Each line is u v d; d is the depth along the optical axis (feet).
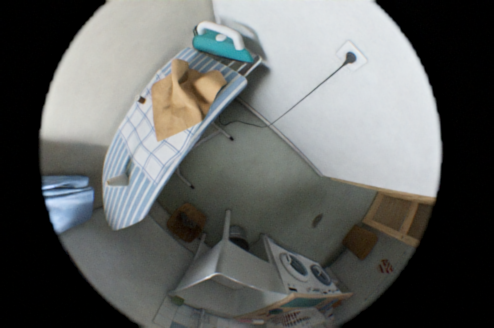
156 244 2.479
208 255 2.084
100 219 1.440
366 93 0.841
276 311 1.053
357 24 0.303
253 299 1.605
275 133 4.264
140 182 1.309
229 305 1.519
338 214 4.181
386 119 0.763
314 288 1.656
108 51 0.506
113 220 1.266
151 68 1.323
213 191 4.170
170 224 3.515
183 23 1.043
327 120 1.856
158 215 3.563
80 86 0.411
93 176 1.254
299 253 4.098
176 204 4.131
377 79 0.581
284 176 4.216
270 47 1.410
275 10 0.755
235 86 1.365
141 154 1.321
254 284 1.338
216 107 1.353
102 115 1.016
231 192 4.176
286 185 4.206
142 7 0.370
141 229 2.491
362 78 0.754
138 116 1.337
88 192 0.964
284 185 4.205
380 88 0.615
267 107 3.267
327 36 0.690
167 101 1.343
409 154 0.545
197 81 1.180
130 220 1.280
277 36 1.142
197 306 1.199
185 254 2.948
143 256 1.776
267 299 1.423
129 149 1.319
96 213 1.427
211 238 4.098
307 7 0.506
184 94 1.112
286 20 0.824
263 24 1.063
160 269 1.804
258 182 4.199
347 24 0.390
